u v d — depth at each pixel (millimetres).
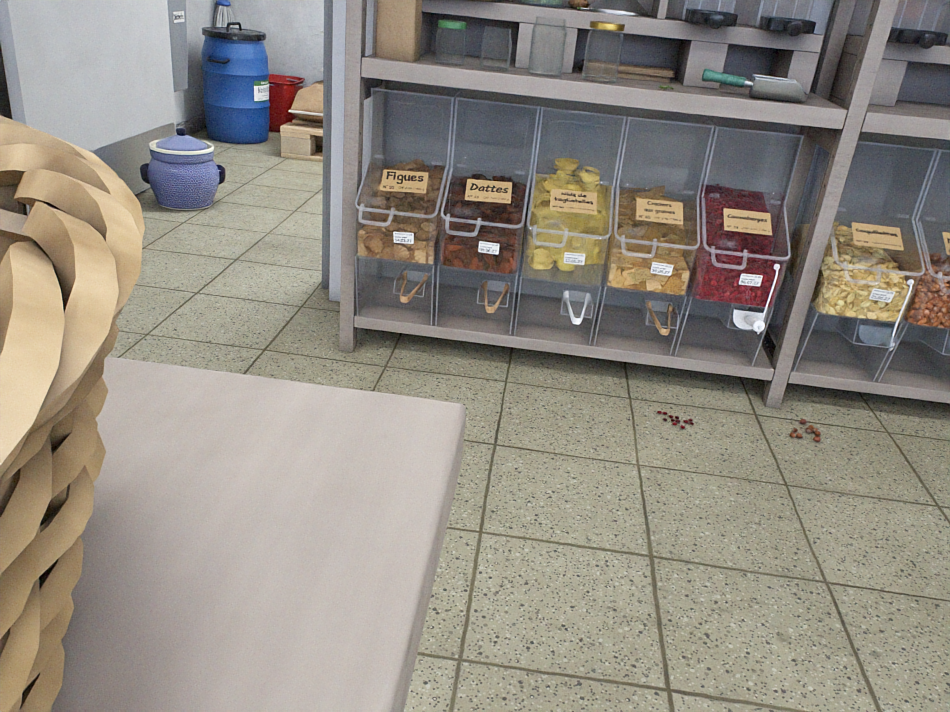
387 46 1780
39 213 128
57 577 132
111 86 2838
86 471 142
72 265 110
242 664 176
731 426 1901
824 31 1943
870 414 2025
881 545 1537
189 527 215
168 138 2958
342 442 259
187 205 2996
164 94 3220
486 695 1133
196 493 228
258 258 2620
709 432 1865
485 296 1899
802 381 1971
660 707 1143
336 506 229
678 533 1509
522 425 1813
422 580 207
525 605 1299
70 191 138
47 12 2450
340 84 2106
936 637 1327
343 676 175
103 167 164
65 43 2553
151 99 3123
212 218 2949
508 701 1127
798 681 1212
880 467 1796
